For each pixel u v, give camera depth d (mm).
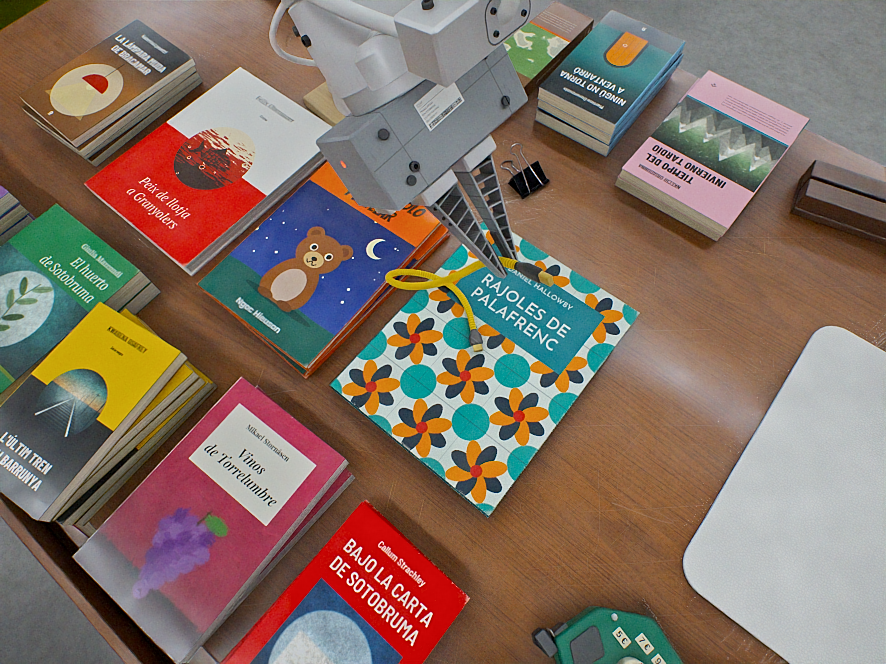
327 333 591
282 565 524
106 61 750
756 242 660
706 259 652
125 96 722
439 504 543
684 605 501
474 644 493
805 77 1972
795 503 531
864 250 651
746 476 543
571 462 557
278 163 702
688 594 505
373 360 589
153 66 744
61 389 518
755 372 592
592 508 538
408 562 484
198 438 536
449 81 225
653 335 613
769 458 550
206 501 512
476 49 226
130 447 537
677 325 617
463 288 622
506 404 565
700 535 521
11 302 596
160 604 477
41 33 849
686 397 582
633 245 662
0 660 1272
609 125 674
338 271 623
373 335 622
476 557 522
